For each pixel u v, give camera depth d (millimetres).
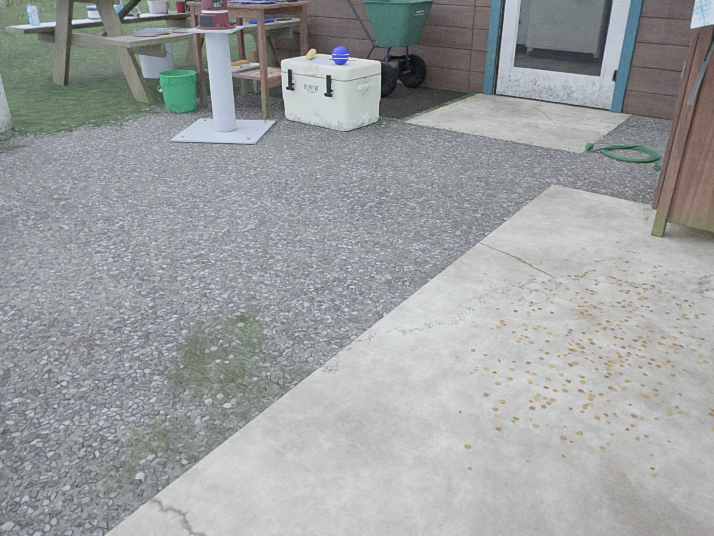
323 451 1275
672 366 1539
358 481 1202
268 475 1215
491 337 1656
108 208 2474
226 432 1323
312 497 1166
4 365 1531
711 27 1909
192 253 2107
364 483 1198
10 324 1700
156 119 3792
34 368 1521
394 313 1764
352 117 3529
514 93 4394
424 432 1327
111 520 1114
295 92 3641
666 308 1794
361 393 1443
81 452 1263
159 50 3995
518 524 1112
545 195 2629
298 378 1493
